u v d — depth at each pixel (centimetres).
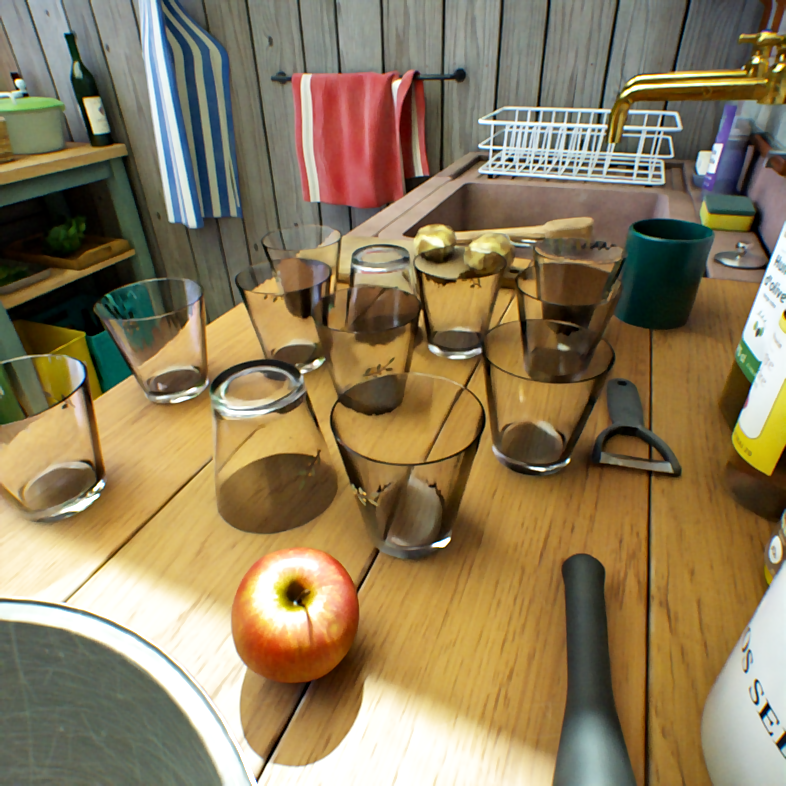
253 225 186.8
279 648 22.5
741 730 20.0
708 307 59.9
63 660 17.3
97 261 191.3
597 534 33.3
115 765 18.4
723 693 21.8
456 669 26.5
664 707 24.7
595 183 115.7
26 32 180.9
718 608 28.8
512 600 29.6
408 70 141.8
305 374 50.4
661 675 25.9
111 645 16.2
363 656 27.2
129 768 18.2
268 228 185.0
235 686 26.1
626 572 30.9
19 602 17.3
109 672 16.7
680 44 119.3
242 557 32.6
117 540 34.1
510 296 64.1
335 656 23.6
